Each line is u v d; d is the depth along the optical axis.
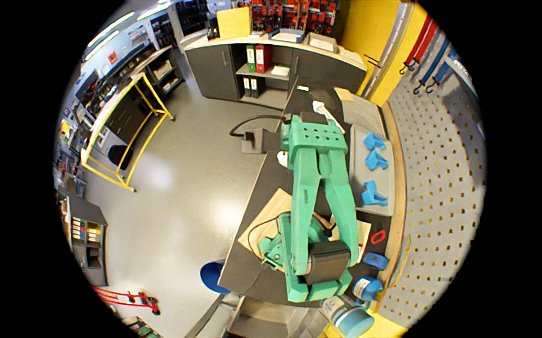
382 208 0.329
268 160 0.399
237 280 0.260
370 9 0.394
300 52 0.814
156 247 0.910
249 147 0.195
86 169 1.187
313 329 0.262
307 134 0.120
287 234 0.149
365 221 0.321
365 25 0.612
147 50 1.157
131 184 1.176
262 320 0.458
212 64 1.108
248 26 0.763
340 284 0.068
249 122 1.523
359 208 0.312
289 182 0.373
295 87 0.543
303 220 0.091
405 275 0.133
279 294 0.243
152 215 1.054
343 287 0.064
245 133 0.176
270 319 0.472
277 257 0.221
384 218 0.318
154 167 1.286
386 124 0.476
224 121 1.533
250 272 0.272
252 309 0.514
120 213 0.987
